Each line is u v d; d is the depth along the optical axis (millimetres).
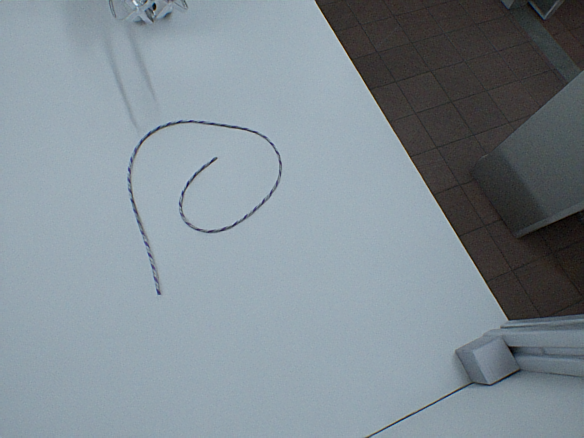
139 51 520
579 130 1026
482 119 1629
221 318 387
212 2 564
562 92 1031
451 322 396
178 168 452
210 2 563
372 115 496
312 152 470
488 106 1658
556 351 307
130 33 532
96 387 358
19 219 419
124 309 386
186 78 506
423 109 1637
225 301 394
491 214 1453
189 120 475
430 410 351
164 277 401
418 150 1552
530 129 1174
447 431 290
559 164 1123
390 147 478
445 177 1509
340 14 1839
